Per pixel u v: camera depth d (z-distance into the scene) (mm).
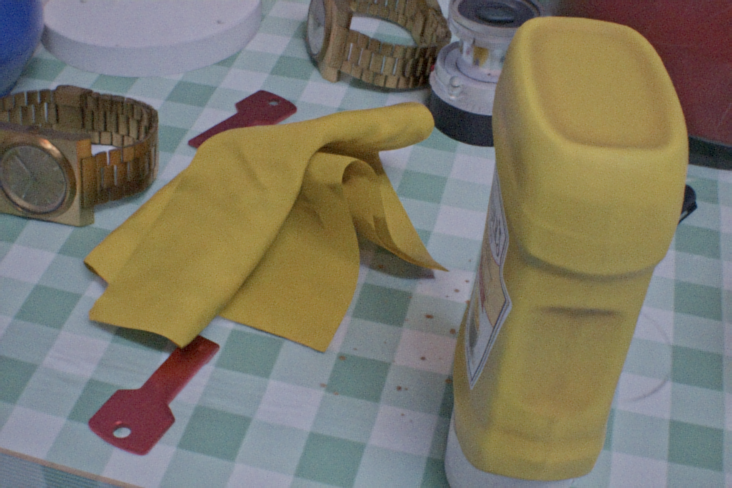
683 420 364
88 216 421
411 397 366
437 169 467
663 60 451
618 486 340
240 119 481
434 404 364
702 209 458
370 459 344
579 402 275
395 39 552
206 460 339
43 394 355
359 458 344
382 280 410
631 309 254
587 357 266
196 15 550
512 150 243
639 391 373
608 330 259
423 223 438
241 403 359
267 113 487
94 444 340
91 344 374
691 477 344
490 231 279
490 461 291
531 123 235
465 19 452
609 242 234
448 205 448
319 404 361
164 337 380
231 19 548
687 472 346
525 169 236
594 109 241
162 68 509
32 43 474
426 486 337
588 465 291
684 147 233
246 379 367
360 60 501
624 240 235
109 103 454
